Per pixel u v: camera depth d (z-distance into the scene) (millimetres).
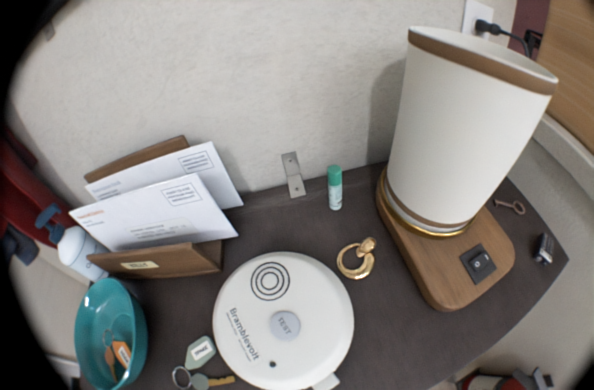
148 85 157
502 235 179
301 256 186
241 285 160
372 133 294
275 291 156
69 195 187
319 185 293
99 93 132
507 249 167
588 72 103
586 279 121
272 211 267
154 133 196
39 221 92
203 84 181
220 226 212
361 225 243
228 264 216
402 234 200
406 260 195
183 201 175
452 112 106
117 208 156
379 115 273
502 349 288
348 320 141
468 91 91
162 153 184
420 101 126
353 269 206
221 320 137
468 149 113
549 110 201
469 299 142
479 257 161
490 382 246
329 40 186
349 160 321
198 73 171
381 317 167
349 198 273
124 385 73
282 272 168
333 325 135
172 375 117
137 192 152
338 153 305
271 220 257
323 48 191
